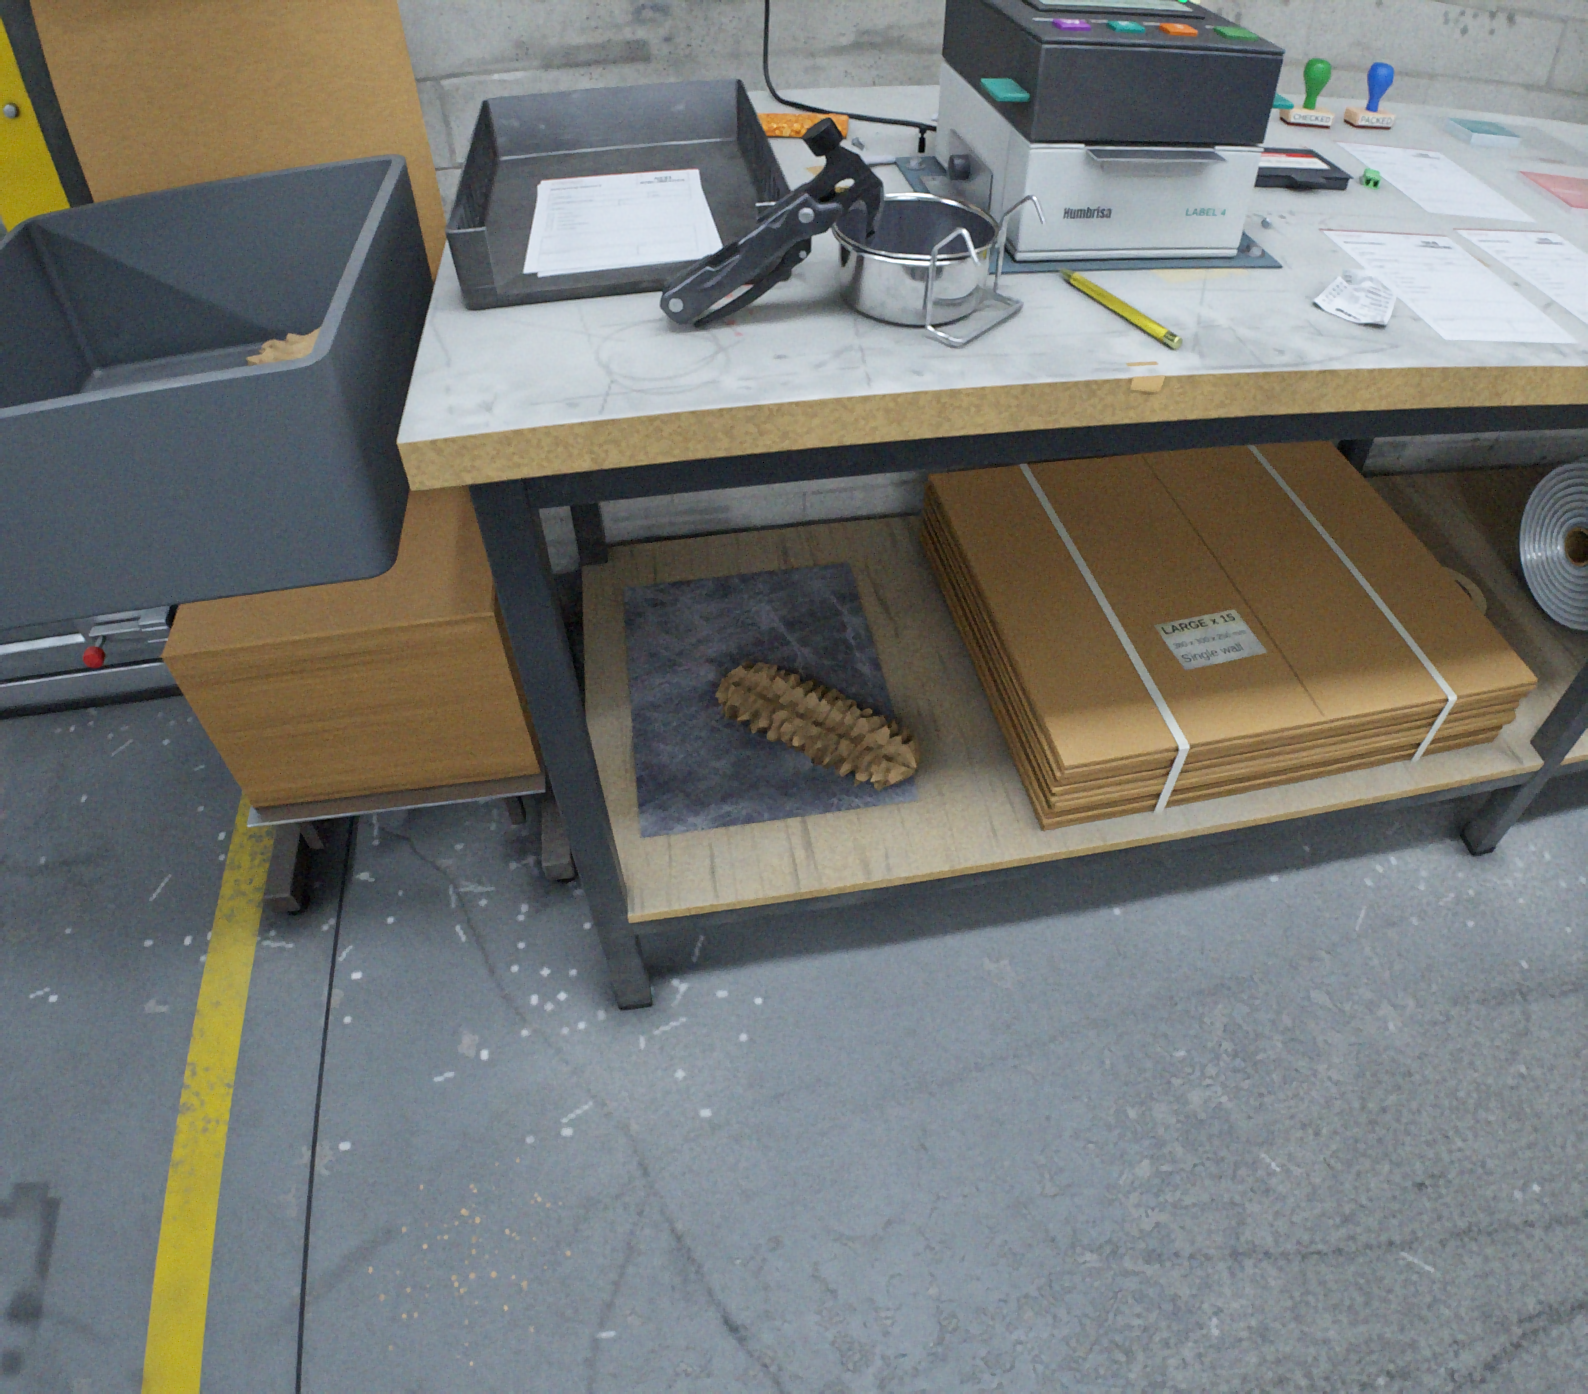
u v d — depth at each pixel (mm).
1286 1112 1167
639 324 723
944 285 692
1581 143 1205
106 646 1518
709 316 713
